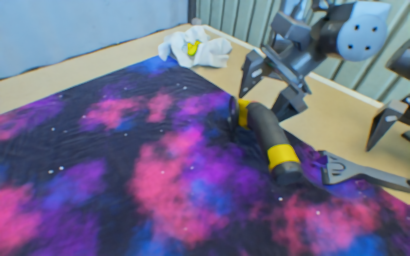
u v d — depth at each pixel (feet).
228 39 2.808
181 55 2.254
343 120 1.804
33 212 1.148
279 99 1.192
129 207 1.189
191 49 2.277
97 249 1.042
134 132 1.584
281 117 1.346
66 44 2.209
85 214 1.155
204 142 1.552
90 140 1.509
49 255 1.015
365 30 0.912
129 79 2.055
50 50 2.100
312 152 1.523
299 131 1.685
